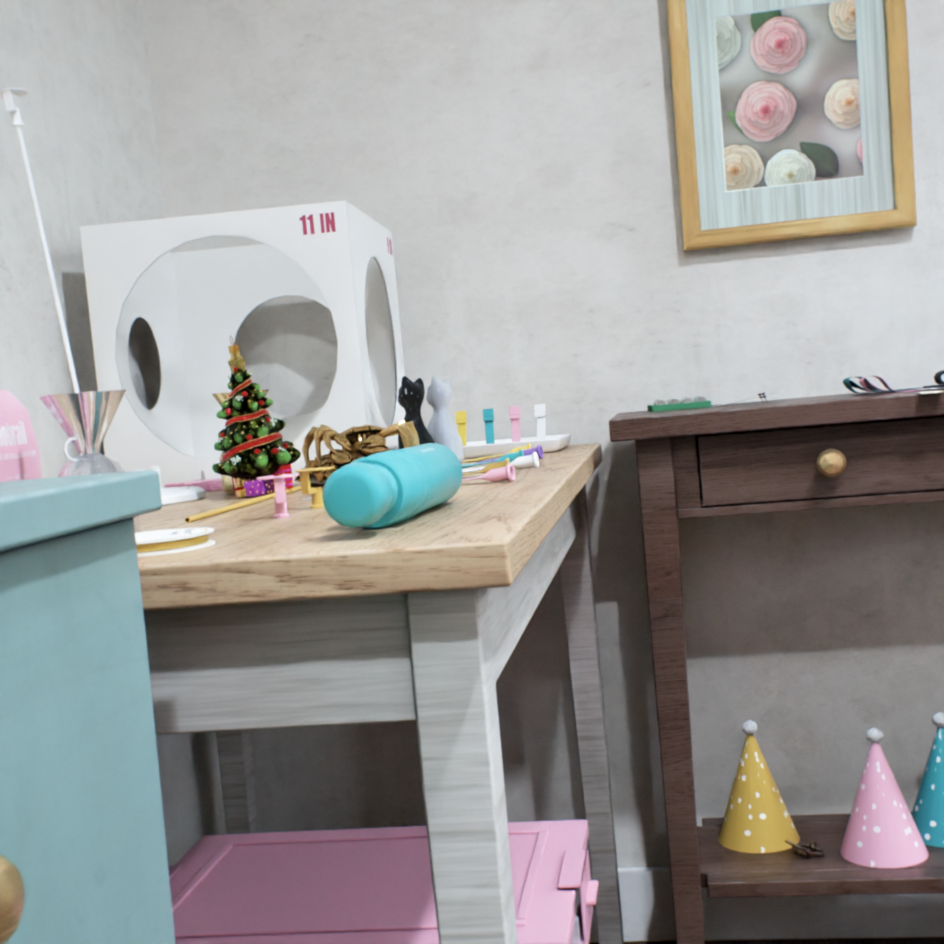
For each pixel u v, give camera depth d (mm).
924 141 1872
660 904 1990
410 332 1993
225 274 1937
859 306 1900
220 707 832
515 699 2012
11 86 1576
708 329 1932
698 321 1933
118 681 659
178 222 1607
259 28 1991
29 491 565
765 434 1631
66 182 1700
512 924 833
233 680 829
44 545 594
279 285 1930
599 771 1871
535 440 1735
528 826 1639
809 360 1915
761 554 1945
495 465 1348
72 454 1652
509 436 1984
